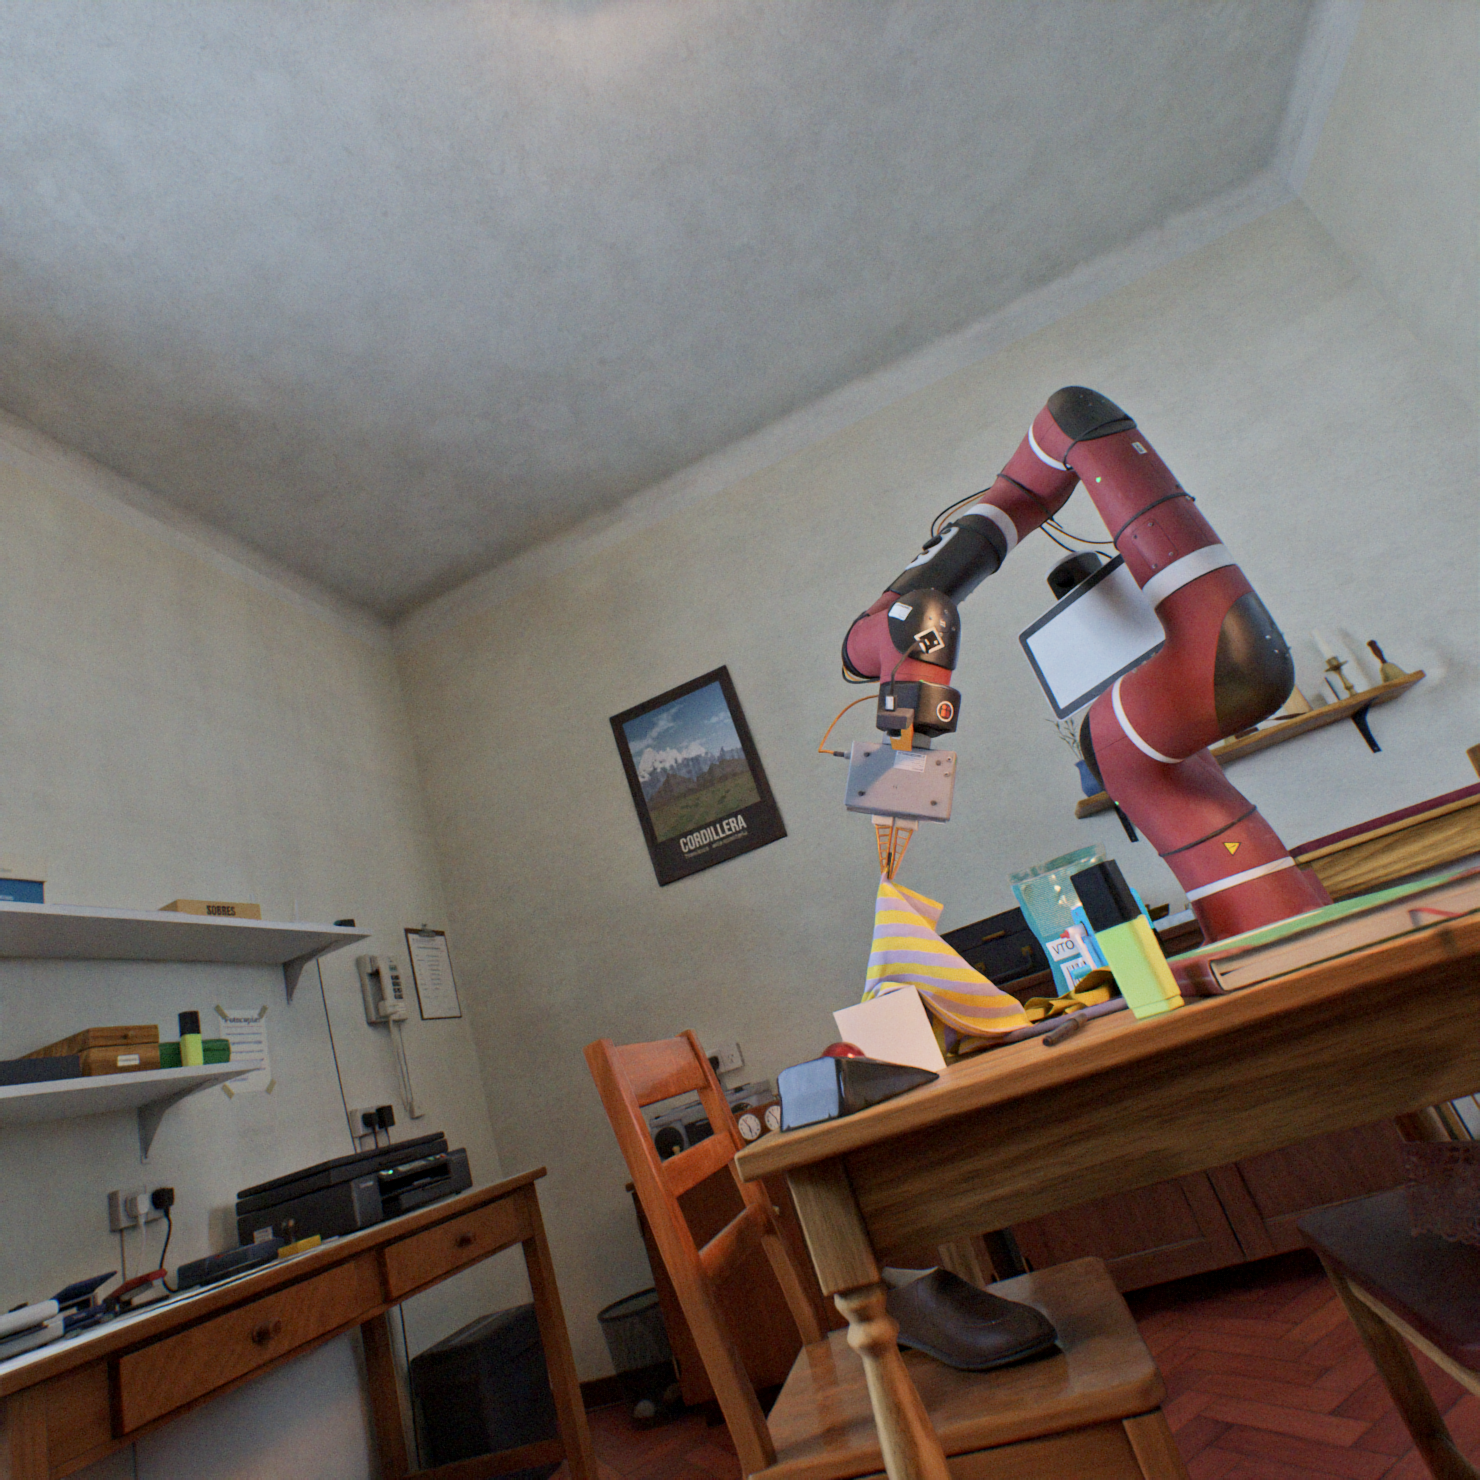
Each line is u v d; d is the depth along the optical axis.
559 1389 2.003
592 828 3.233
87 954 1.966
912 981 1.021
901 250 2.772
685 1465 2.096
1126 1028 0.663
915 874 2.797
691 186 2.359
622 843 3.177
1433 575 2.501
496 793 3.414
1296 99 2.693
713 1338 0.875
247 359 2.421
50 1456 1.084
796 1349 2.213
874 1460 0.802
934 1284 0.975
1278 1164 1.949
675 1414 2.413
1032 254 2.955
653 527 3.465
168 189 1.978
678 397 3.066
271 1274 1.416
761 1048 2.829
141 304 2.193
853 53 2.168
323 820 2.925
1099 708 1.192
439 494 3.139
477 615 3.660
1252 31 2.449
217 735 2.639
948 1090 0.689
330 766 3.073
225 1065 1.894
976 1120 0.716
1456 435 2.569
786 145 2.334
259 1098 2.260
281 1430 1.962
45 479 2.431
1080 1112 0.694
